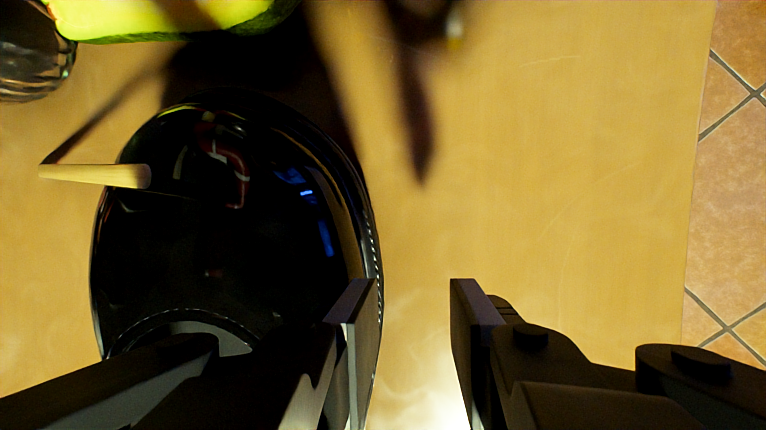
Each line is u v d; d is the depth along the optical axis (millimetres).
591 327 133
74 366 161
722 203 902
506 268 136
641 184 128
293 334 52
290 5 115
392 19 134
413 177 137
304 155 104
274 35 140
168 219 89
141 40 118
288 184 96
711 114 891
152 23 111
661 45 124
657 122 126
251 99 113
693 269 920
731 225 903
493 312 64
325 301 87
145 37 115
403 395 144
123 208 91
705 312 925
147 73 147
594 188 130
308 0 137
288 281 93
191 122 94
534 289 135
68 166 119
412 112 136
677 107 125
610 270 131
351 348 61
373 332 87
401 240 140
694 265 919
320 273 97
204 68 144
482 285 137
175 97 147
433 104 134
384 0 134
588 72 127
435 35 132
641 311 131
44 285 160
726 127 889
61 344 161
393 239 140
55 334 161
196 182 90
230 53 142
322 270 98
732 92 883
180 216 89
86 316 159
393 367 144
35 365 164
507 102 131
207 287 89
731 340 923
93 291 92
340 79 138
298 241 95
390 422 146
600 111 128
